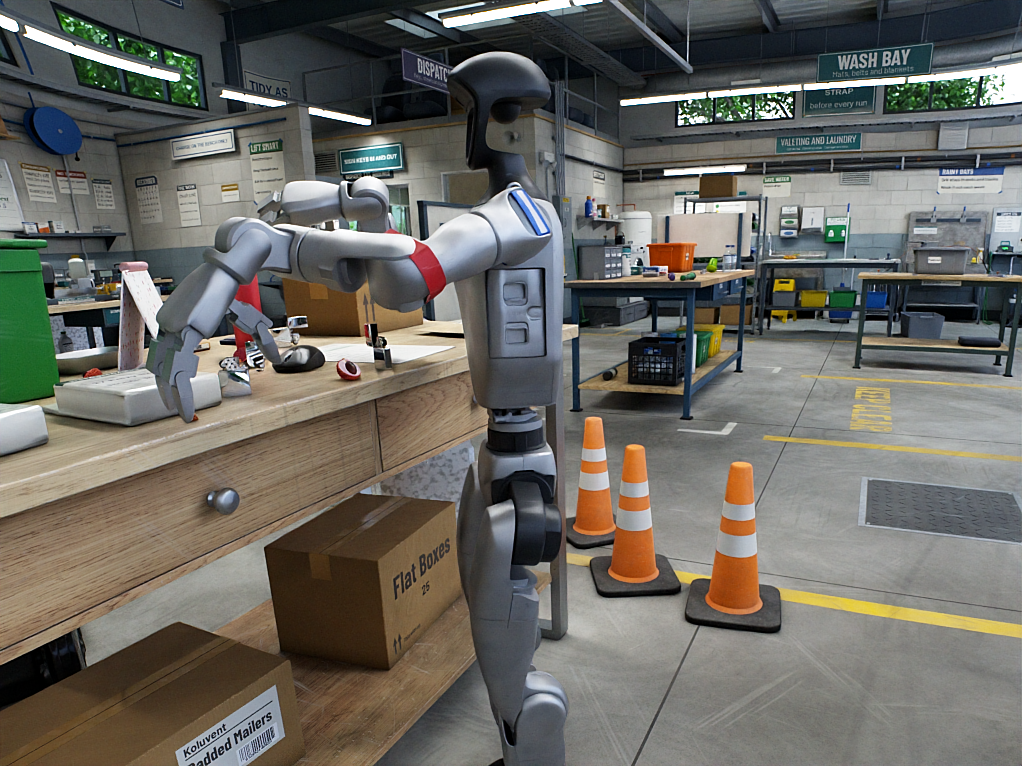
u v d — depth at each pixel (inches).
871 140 382.31
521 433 41.61
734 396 200.60
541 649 75.65
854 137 384.79
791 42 360.99
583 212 390.68
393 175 364.14
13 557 25.78
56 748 38.00
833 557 96.33
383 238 29.30
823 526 106.95
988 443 148.66
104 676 44.70
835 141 389.24
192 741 40.30
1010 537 100.89
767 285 426.70
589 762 58.91
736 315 343.22
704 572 92.67
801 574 91.59
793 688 68.10
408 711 53.54
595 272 183.75
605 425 171.23
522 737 42.76
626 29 393.90
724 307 344.23
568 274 356.13
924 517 109.40
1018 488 121.09
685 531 106.12
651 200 439.99
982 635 75.97
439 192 356.35
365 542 59.35
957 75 315.96
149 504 31.02
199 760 40.86
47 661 64.73
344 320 62.43
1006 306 236.96
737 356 230.88
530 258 35.46
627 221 427.39
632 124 434.45
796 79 369.53
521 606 39.78
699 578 89.14
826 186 398.36
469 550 48.13
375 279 29.39
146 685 43.75
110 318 181.78
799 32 376.57
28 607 26.45
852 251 402.65
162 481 31.52
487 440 44.58
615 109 435.91
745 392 205.68
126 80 291.17
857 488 123.14
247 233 28.95
